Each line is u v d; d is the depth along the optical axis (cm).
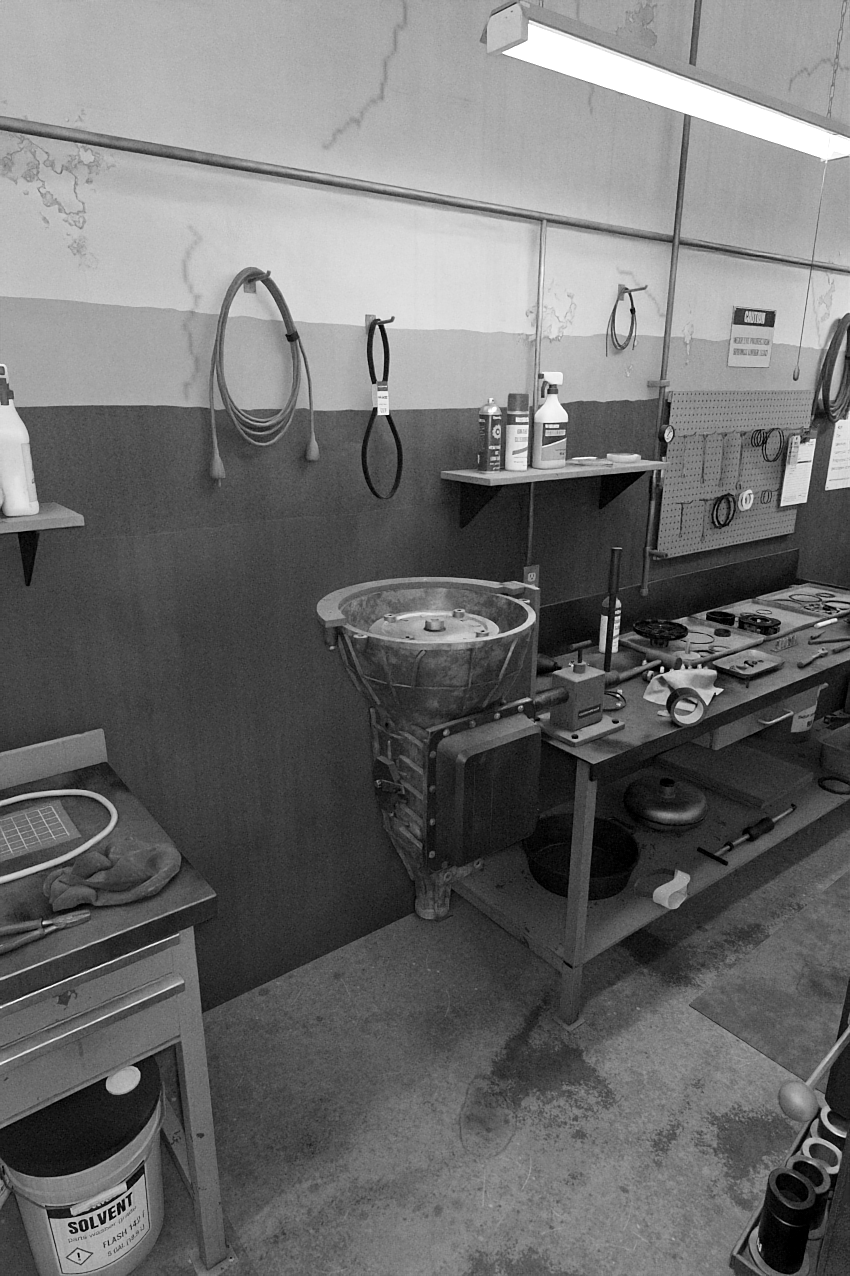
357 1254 167.7
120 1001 134.7
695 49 246.9
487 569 256.2
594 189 243.9
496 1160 188.1
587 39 144.7
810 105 297.6
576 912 215.1
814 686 259.0
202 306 181.6
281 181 185.5
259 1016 230.2
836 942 260.6
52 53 152.9
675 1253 168.2
